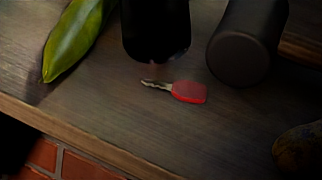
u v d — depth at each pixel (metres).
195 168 0.553
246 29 0.609
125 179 1.319
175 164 0.553
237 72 0.626
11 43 0.637
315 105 0.640
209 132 0.588
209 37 0.695
